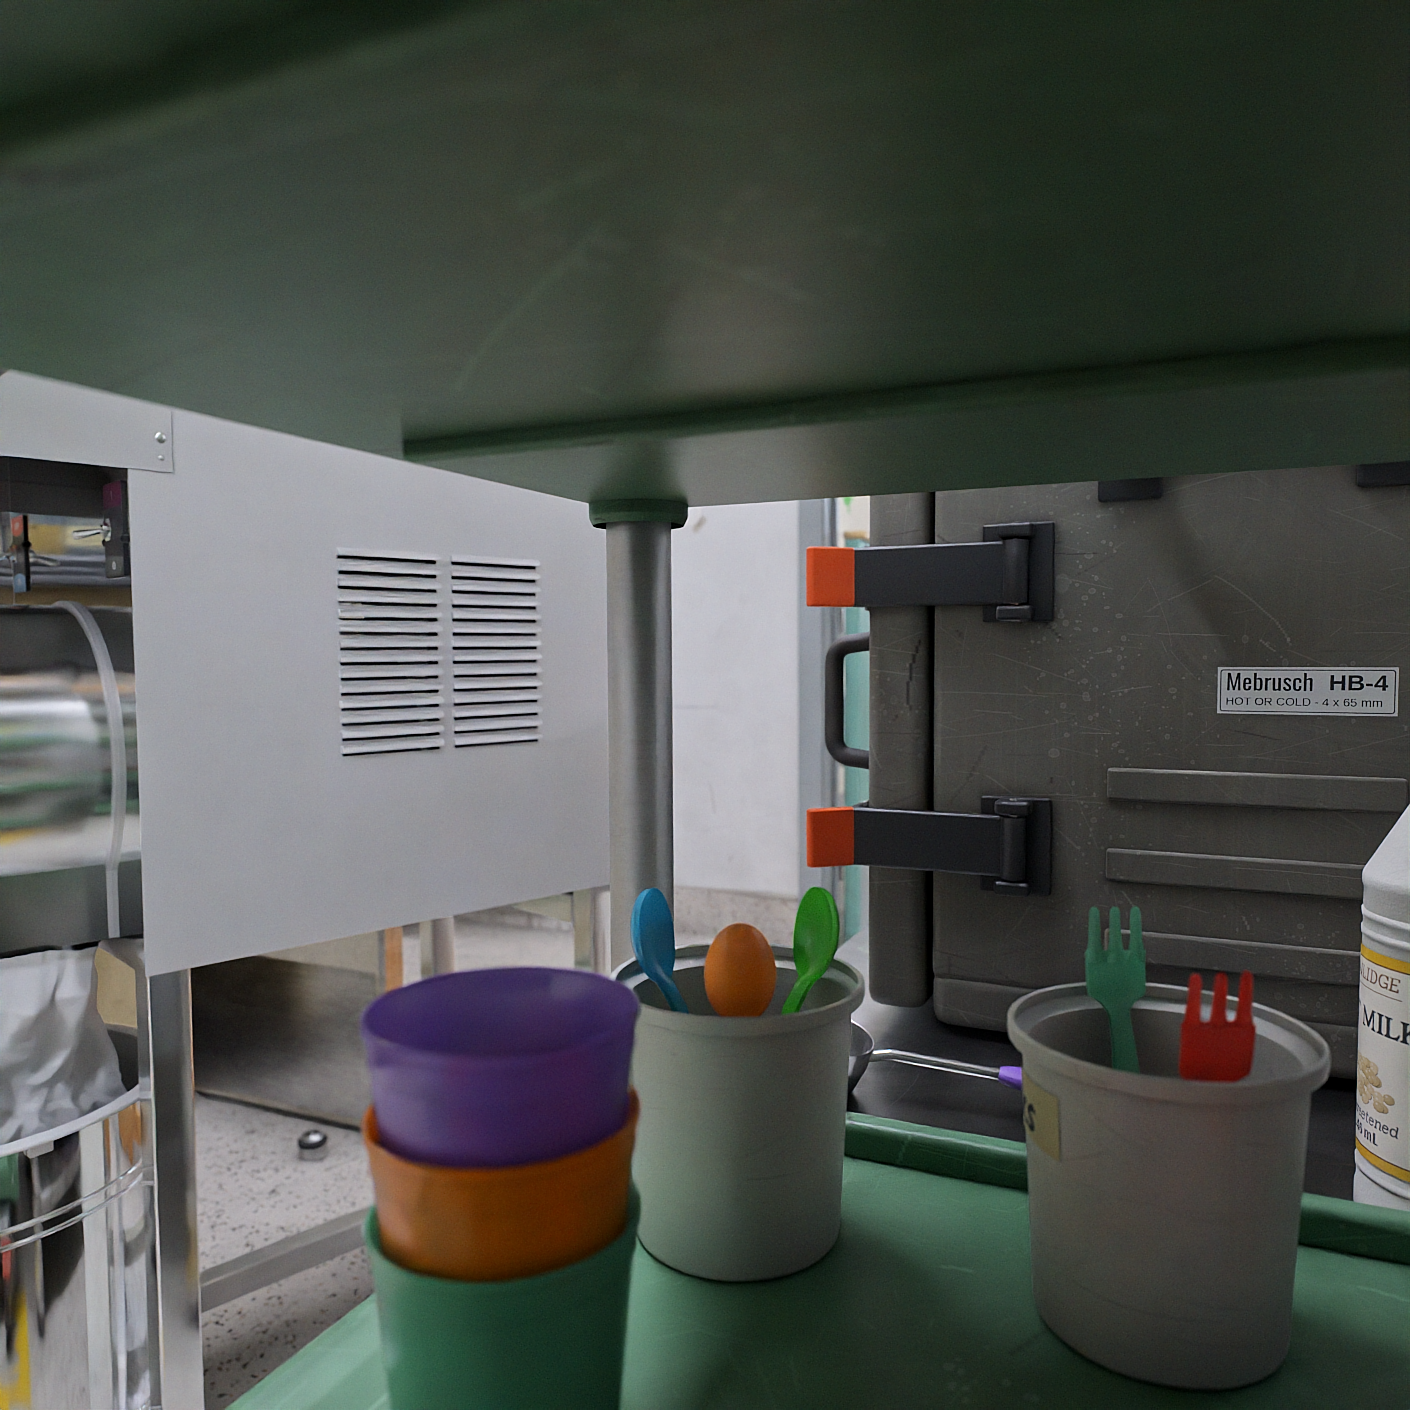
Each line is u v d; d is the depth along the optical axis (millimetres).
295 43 120
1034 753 760
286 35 121
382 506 957
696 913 2890
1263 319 234
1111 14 121
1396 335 247
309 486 910
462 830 1025
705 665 2845
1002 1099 687
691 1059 405
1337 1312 392
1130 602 729
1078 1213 363
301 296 215
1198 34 125
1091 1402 346
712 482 461
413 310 224
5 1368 794
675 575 2867
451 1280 260
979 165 158
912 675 794
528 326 236
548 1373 264
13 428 760
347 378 280
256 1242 1450
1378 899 524
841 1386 355
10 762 808
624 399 306
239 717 877
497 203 171
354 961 1757
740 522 2783
